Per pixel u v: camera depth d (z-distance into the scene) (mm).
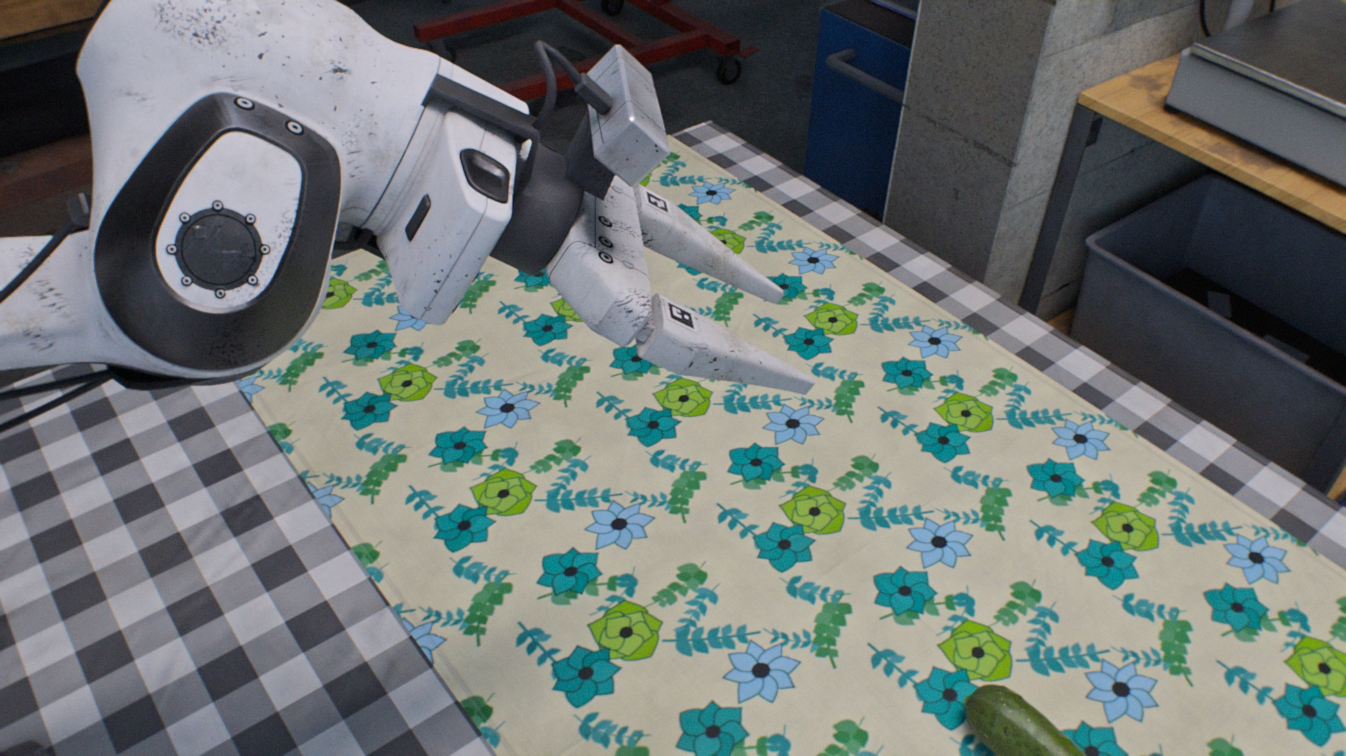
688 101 3359
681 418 1123
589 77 468
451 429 1105
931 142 1495
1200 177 1662
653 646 906
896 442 1101
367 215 464
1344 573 974
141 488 1034
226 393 1142
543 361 1191
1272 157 1251
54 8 2060
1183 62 1280
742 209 1440
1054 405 1148
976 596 951
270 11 421
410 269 443
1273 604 946
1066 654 904
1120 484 1059
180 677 873
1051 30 1264
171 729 836
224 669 880
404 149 445
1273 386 1359
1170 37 1450
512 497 1034
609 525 1009
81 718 841
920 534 1006
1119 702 869
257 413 1119
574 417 1122
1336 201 1176
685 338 486
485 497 1033
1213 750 835
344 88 435
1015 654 904
